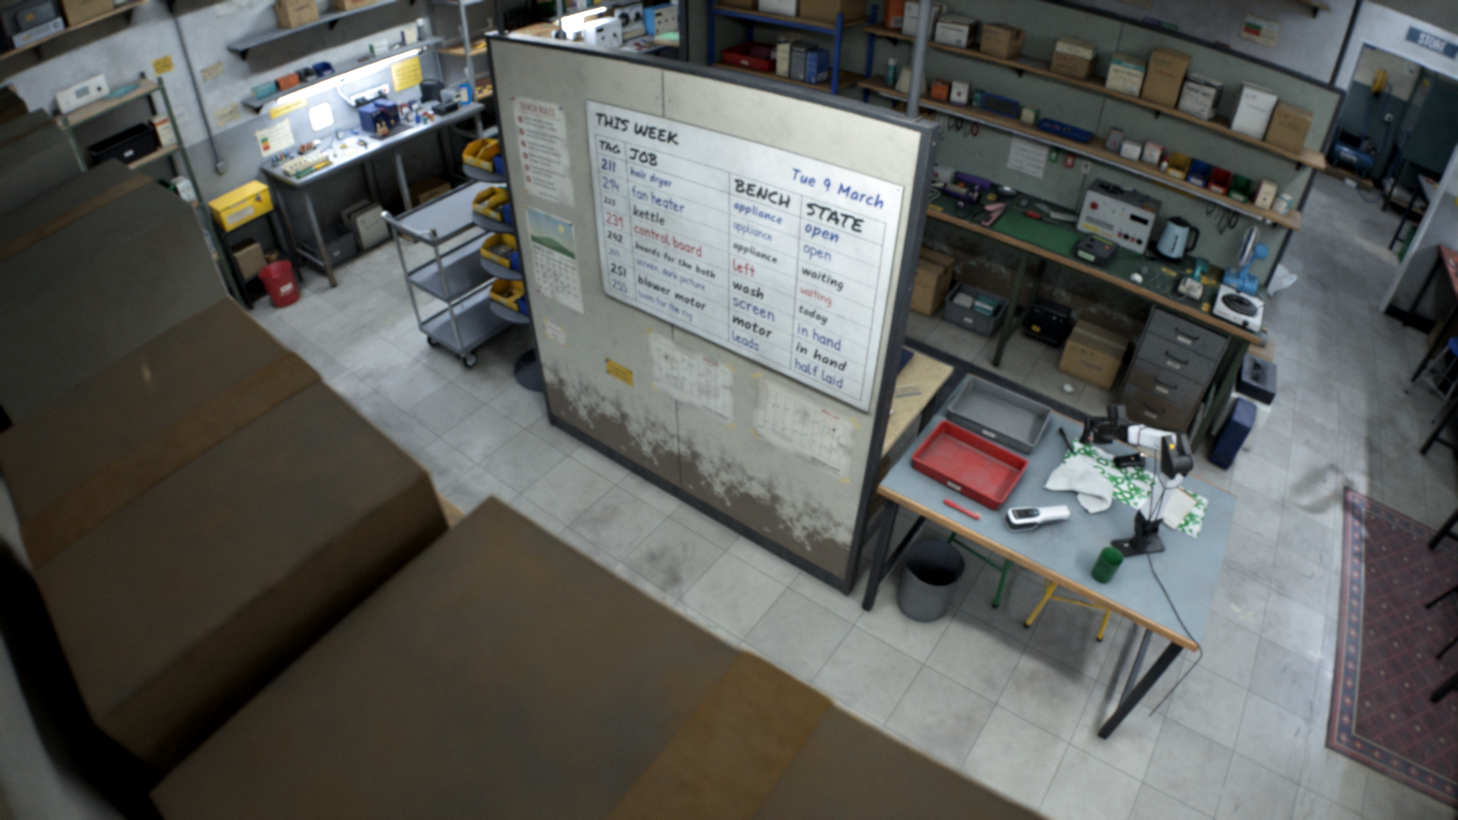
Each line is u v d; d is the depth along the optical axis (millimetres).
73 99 3216
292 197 4893
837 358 2429
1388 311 5139
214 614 307
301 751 291
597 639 345
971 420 2769
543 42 2407
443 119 5053
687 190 2404
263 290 4911
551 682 327
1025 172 4184
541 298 3301
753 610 3099
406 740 301
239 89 4182
